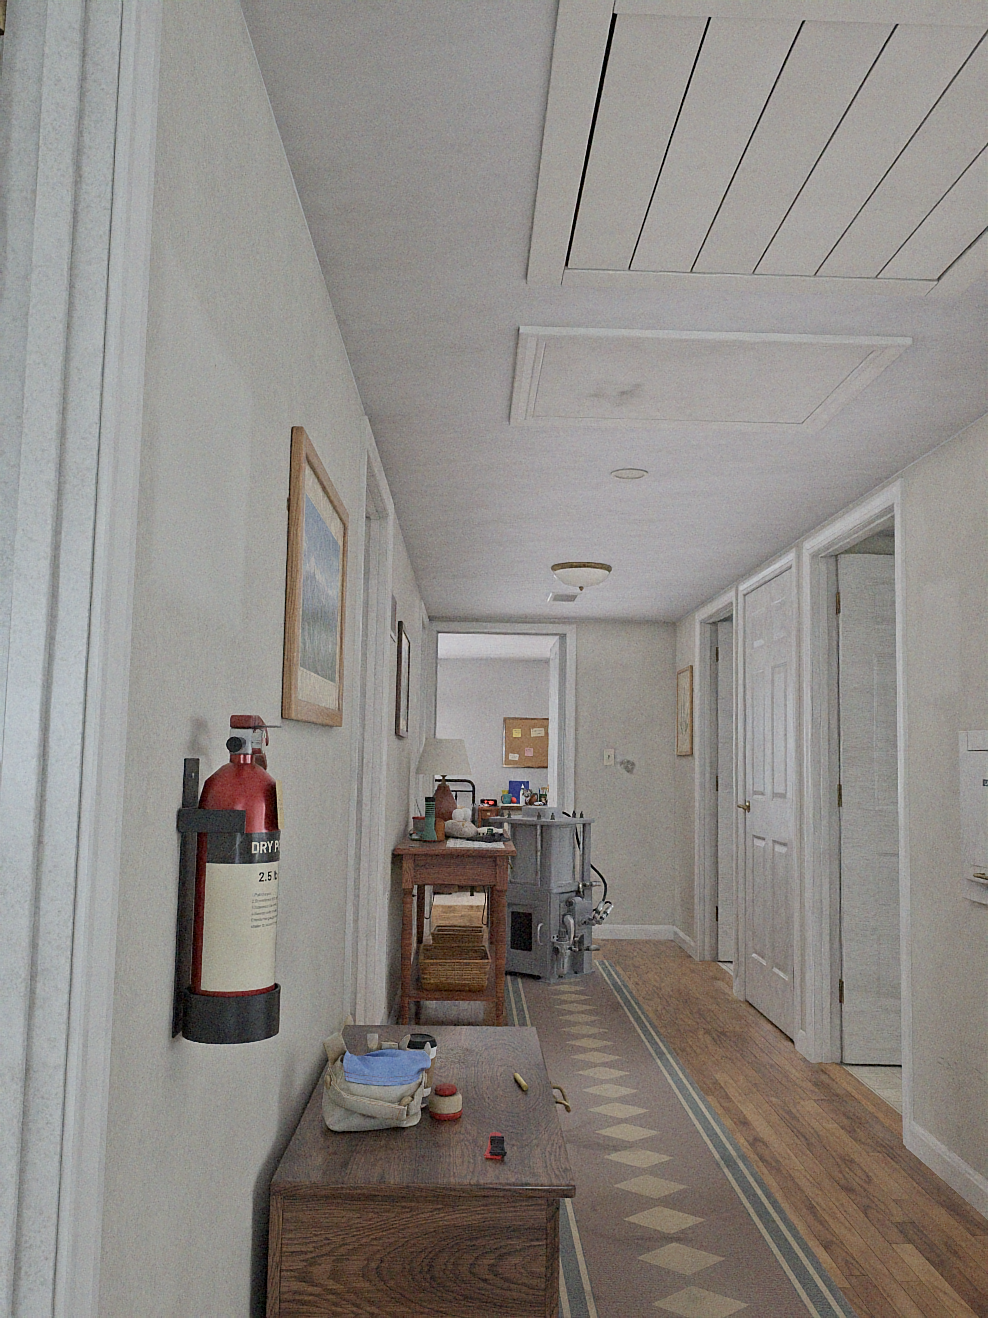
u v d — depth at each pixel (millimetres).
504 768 10526
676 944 7099
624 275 2157
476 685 10590
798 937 4545
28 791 884
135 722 1043
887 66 1505
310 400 2085
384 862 4168
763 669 5233
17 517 904
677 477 3717
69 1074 881
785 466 3555
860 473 3622
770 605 5126
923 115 1616
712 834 6581
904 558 3524
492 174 1817
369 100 1619
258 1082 1707
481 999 4480
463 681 10590
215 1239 1431
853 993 4307
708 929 6520
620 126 1659
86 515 916
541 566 5467
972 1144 2973
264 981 1208
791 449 3363
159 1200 1161
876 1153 3325
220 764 1401
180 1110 1240
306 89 1595
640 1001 5381
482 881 4525
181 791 1214
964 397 2862
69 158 932
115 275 940
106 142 946
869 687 4414
